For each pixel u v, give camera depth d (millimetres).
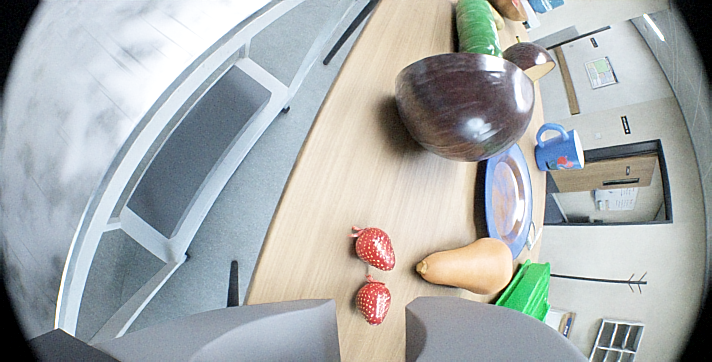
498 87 121
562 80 2539
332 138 182
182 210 628
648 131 1183
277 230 155
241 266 984
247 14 142
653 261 878
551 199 3520
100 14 70
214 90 699
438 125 153
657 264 819
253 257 1019
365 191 193
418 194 224
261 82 886
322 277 168
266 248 150
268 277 148
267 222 1071
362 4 1487
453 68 128
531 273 301
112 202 113
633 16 638
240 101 749
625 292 1067
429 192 232
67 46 56
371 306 154
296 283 158
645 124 1225
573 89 2318
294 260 159
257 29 181
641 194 1957
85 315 473
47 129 56
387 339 194
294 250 160
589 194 2892
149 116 113
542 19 1420
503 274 192
